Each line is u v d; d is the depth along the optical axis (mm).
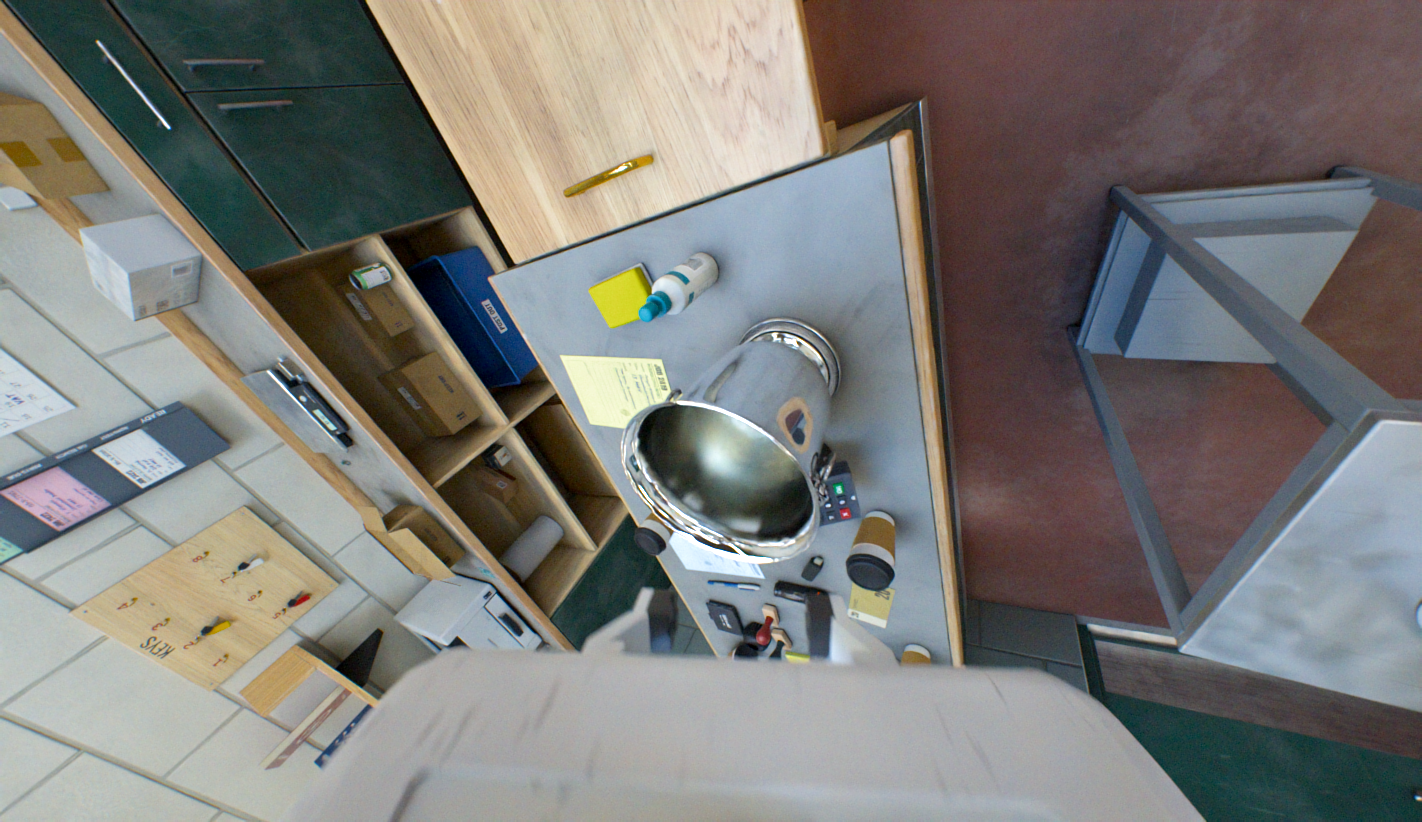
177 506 1400
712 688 122
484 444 1730
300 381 1354
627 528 2375
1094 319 1063
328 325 1728
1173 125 928
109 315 1301
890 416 561
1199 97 892
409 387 1653
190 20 1098
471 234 1785
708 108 435
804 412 418
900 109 890
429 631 1692
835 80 1110
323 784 99
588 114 487
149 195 1042
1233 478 1285
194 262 1121
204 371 1458
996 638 1859
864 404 566
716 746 106
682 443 510
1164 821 85
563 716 115
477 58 500
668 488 488
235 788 1487
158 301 1187
